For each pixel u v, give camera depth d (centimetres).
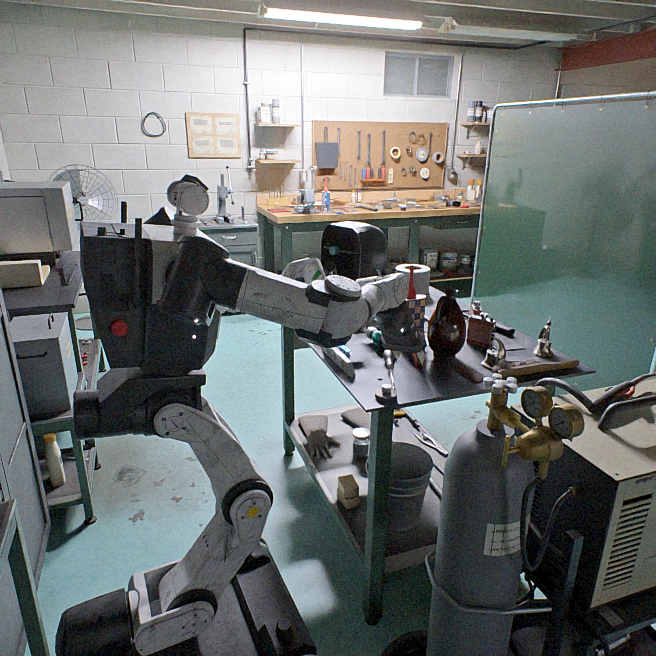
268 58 448.3
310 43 455.8
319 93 472.1
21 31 386.8
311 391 328.7
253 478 140.3
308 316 96.7
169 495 233.6
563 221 291.4
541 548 104.5
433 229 558.7
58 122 412.5
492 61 518.5
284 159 480.7
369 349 172.0
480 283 368.7
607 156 260.8
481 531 101.3
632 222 251.6
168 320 109.5
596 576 115.2
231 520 139.8
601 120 261.9
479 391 145.6
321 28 446.7
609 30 449.8
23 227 275.3
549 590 113.3
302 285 98.9
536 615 160.5
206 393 324.8
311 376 349.1
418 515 185.9
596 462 102.0
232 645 147.8
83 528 214.2
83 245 100.0
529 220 316.3
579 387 293.6
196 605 140.8
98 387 121.6
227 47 435.1
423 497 183.2
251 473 139.5
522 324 332.1
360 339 180.3
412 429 248.0
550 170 296.5
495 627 109.6
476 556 103.6
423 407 311.1
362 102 487.9
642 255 248.5
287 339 240.1
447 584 110.4
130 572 193.2
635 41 464.9
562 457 109.2
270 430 285.1
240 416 298.9
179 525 216.0
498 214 342.5
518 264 329.5
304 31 451.1
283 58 452.7
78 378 230.5
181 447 269.0
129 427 120.4
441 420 297.2
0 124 400.9
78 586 187.3
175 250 105.2
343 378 151.3
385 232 532.5
